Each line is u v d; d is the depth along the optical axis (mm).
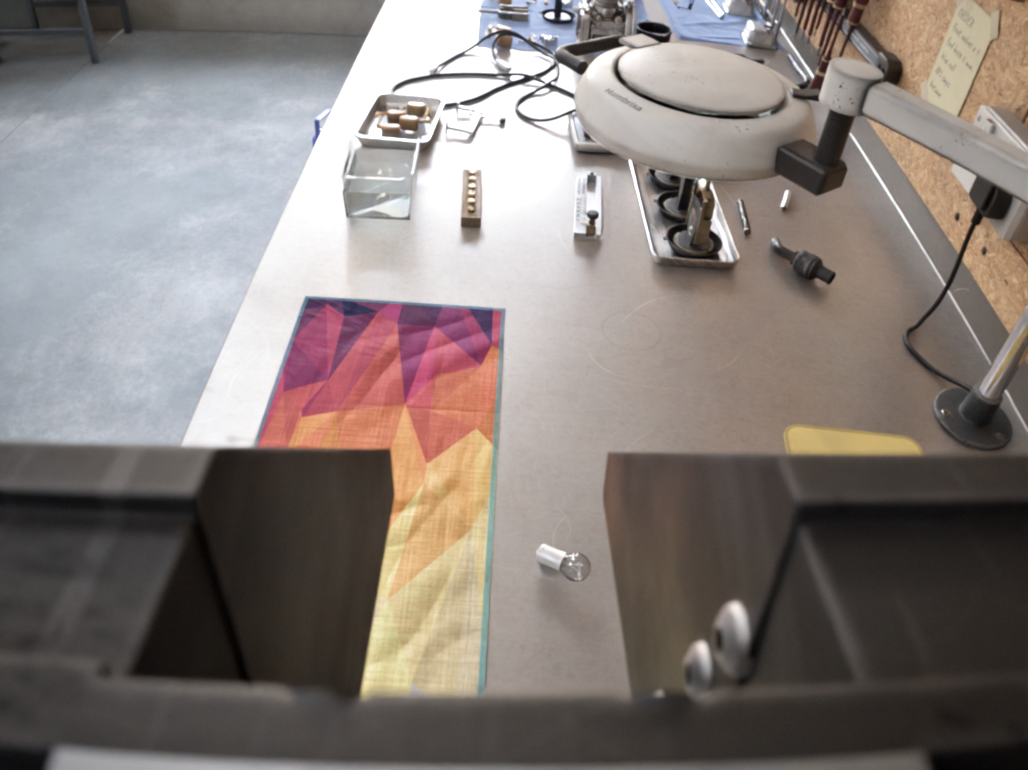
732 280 951
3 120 2986
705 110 549
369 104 1223
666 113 549
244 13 3714
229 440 709
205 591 52
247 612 60
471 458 716
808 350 866
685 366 830
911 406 814
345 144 1123
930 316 934
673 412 780
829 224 1069
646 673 101
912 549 50
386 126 1120
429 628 591
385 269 912
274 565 68
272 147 2916
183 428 1889
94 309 2179
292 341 809
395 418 743
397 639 582
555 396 783
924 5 1016
